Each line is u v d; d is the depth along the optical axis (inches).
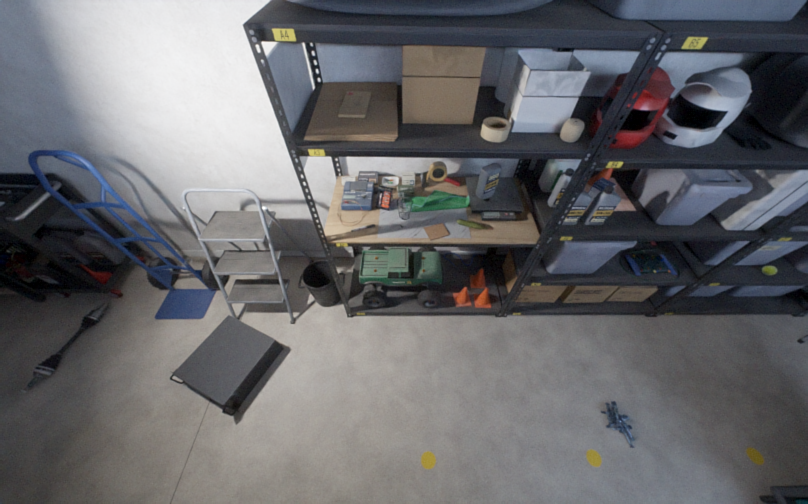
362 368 80.15
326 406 74.19
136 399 74.31
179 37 52.46
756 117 52.77
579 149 45.08
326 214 87.56
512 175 77.09
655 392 77.82
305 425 71.51
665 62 56.50
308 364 80.53
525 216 67.41
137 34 52.05
